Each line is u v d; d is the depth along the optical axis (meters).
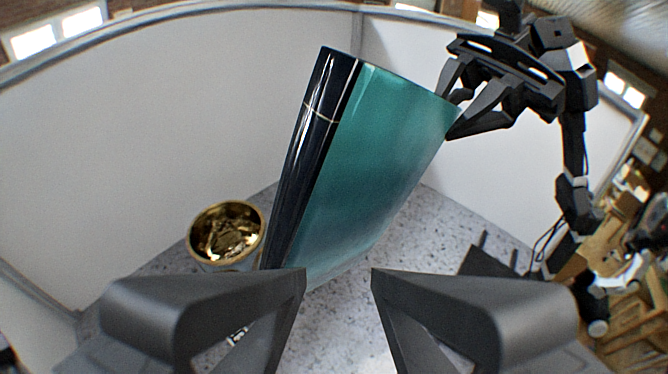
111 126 0.364
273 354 0.058
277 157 0.879
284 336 0.068
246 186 0.827
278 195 0.142
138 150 0.452
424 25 0.631
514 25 0.131
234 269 0.488
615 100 0.286
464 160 0.809
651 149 1.664
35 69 0.144
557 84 0.118
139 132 0.433
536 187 0.640
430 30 0.629
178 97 0.474
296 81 0.749
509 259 0.702
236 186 0.788
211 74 0.511
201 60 0.467
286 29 0.596
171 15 0.324
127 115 0.387
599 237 1.881
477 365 0.433
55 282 0.316
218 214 0.607
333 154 0.115
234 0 0.409
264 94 0.681
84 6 0.934
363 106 0.102
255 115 0.699
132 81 0.356
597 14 1.100
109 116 0.348
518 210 0.730
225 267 0.474
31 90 0.155
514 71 0.150
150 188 0.526
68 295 0.360
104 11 1.177
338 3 0.634
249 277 0.057
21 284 0.202
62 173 0.289
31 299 0.226
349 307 0.580
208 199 0.715
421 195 0.937
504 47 0.152
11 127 0.142
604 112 0.343
